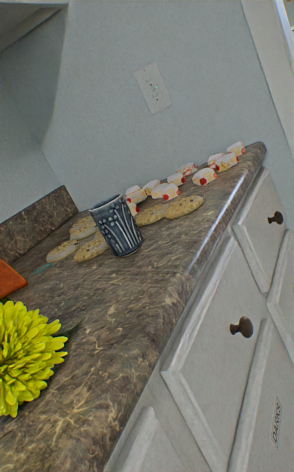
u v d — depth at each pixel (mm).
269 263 892
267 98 1056
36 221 1227
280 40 984
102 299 593
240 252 763
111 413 373
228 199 778
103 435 358
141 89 1150
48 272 868
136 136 1219
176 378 490
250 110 1081
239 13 1002
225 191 811
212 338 581
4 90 1290
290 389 791
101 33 1131
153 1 1055
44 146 1345
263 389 685
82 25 1140
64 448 343
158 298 512
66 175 1364
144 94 1153
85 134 1275
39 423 390
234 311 670
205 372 540
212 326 591
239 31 1017
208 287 628
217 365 573
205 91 1099
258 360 723
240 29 1015
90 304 597
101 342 476
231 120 1108
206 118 1128
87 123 1257
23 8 1086
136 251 724
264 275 851
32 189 1275
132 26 1096
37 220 1232
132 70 1143
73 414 377
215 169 1032
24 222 1189
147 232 801
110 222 694
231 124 1112
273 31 982
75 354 479
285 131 1061
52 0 1063
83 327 536
